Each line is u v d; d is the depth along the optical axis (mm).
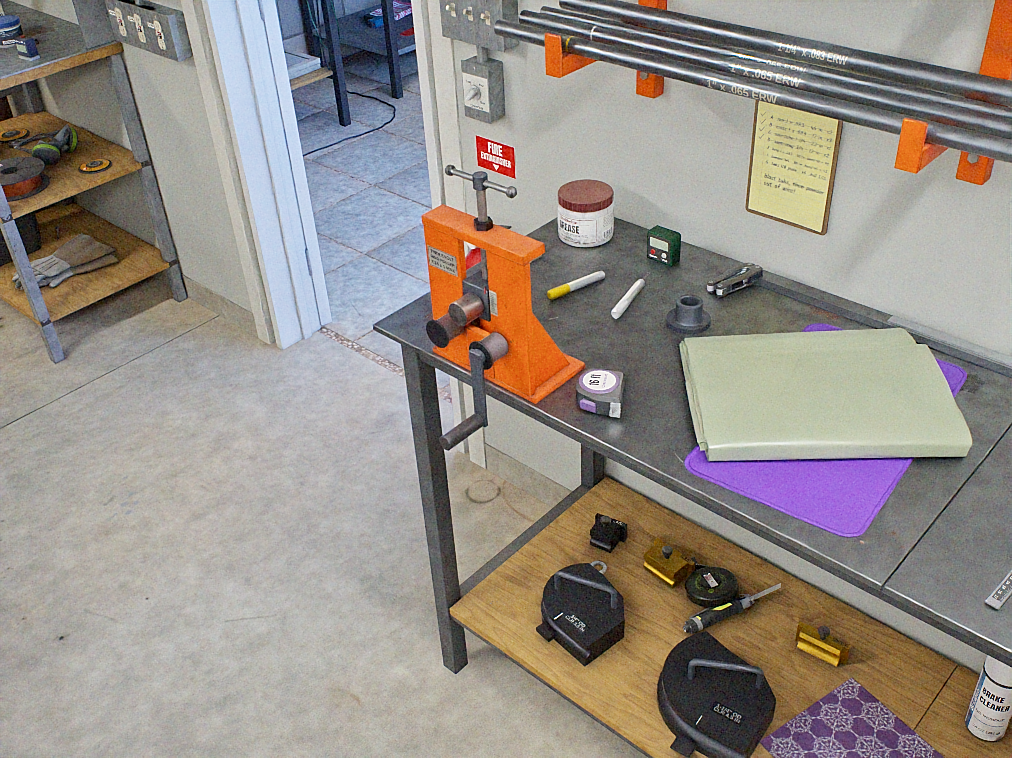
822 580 2116
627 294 1743
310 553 2568
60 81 3486
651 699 1915
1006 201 1490
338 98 4681
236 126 2861
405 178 4279
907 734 1829
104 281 3391
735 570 2161
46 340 3249
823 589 2126
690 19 1607
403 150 4508
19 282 3332
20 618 2444
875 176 1612
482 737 2121
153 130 3193
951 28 1429
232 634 2372
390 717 2171
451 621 2152
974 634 1165
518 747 2098
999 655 1200
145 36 2852
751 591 2113
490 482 2746
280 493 2752
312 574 2511
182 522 2681
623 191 1986
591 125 1962
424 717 2167
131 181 3476
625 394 1550
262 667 2293
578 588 2073
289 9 5154
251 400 3093
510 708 2174
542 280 1827
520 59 2007
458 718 2161
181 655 2331
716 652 1922
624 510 2321
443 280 1551
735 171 1787
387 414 3005
